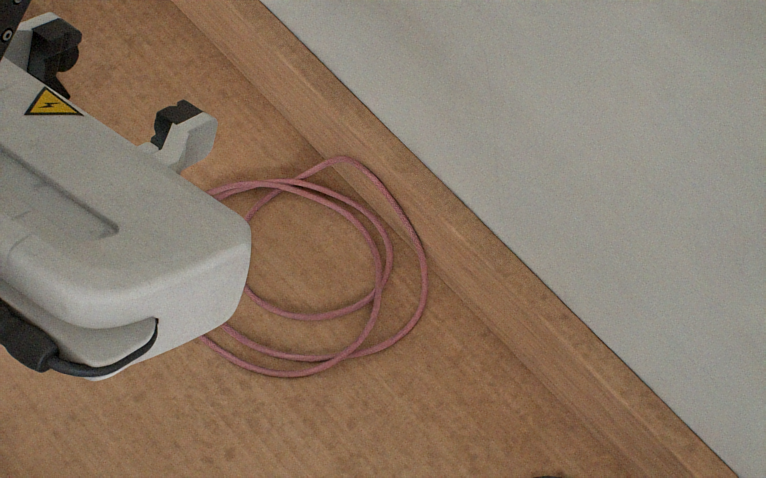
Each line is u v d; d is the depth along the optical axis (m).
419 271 1.179
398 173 1.147
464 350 1.147
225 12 1.235
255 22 1.215
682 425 1.046
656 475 1.069
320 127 1.205
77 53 0.736
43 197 0.634
